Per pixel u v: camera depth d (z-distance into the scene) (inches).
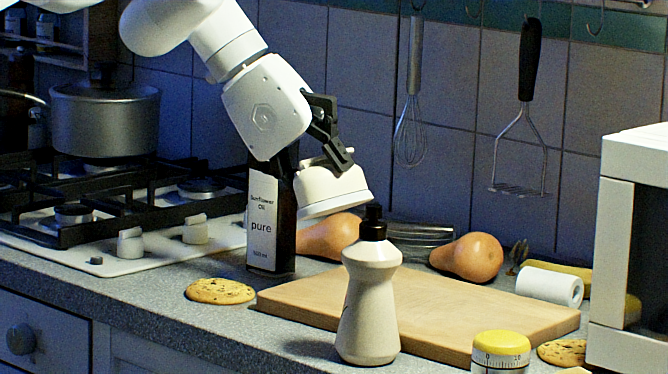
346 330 70.03
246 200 95.14
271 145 77.50
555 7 86.98
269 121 77.15
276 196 81.91
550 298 78.91
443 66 92.73
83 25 114.17
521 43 85.69
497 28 89.80
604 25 85.02
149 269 83.57
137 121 100.98
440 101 93.22
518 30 88.84
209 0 73.46
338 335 70.54
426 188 94.80
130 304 77.78
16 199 92.72
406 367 70.15
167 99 109.15
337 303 76.08
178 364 76.77
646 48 83.47
